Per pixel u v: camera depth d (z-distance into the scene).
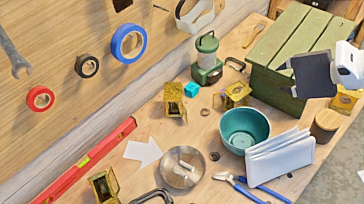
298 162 1.034
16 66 0.686
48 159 1.017
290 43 1.108
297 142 1.015
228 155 1.108
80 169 1.075
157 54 1.127
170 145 1.144
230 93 1.134
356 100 1.116
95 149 1.090
